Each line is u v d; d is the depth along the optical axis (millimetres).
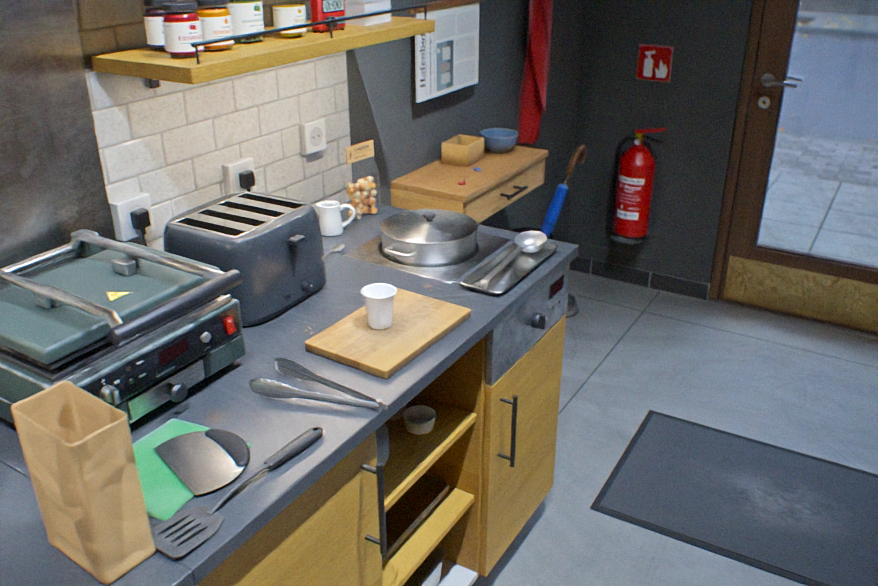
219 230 1635
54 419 1026
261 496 1152
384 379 1444
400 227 1958
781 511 2419
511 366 1880
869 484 2530
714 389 3062
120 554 998
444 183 2497
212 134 1838
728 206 3559
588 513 2429
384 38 1840
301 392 1364
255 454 1242
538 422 2125
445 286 1804
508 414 1921
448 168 2645
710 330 3498
